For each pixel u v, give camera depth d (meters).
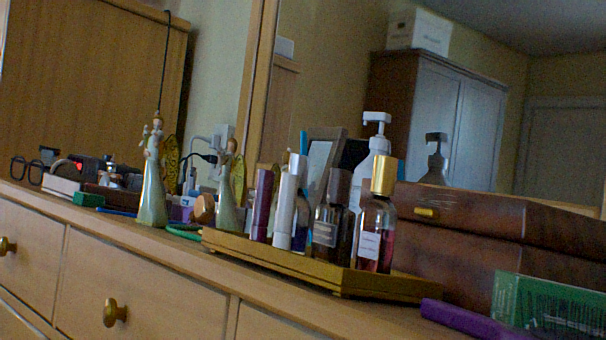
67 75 1.802
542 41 1.010
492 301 0.666
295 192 0.761
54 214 1.203
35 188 1.435
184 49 1.985
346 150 1.323
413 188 0.837
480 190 1.065
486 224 0.743
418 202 0.828
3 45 1.720
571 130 0.959
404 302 0.735
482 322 0.573
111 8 1.857
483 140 1.071
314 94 1.423
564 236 0.739
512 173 1.023
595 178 0.924
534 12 1.027
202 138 1.771
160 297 0.892
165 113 1.962
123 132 1.895
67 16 1.794
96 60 1.842
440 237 0.794
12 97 1.731
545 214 0.721
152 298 0.909
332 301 0.612
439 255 0.792
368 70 1.299
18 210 1.411
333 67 1.383
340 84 1.360
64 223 1.206
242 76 1.627
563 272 0.742
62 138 1.804
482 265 0.742
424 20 1.199
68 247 1.171
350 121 1.323
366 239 0.725
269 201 0.796
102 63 1.852
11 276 1.396
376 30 1.294
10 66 1.724
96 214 1.068
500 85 1.058
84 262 1.109
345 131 1.248
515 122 1.029
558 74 0.984
